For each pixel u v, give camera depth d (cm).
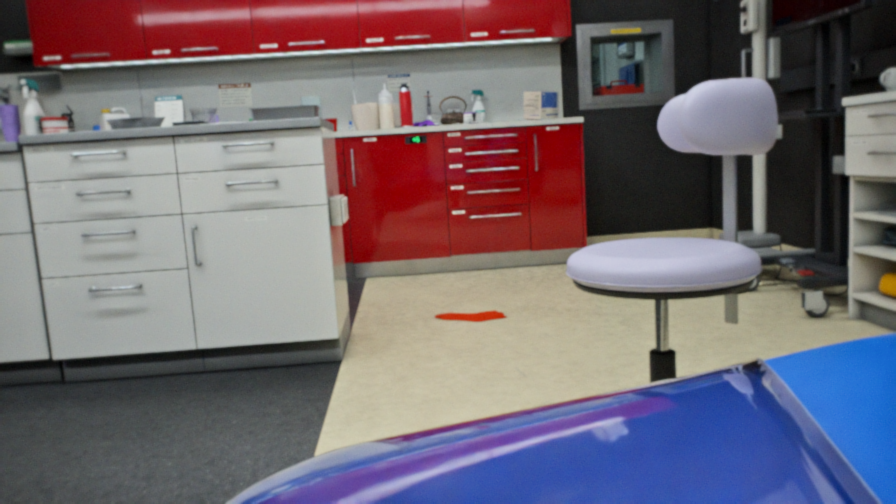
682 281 126.6
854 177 268.2
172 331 253.2
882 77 254.3
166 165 245.7
